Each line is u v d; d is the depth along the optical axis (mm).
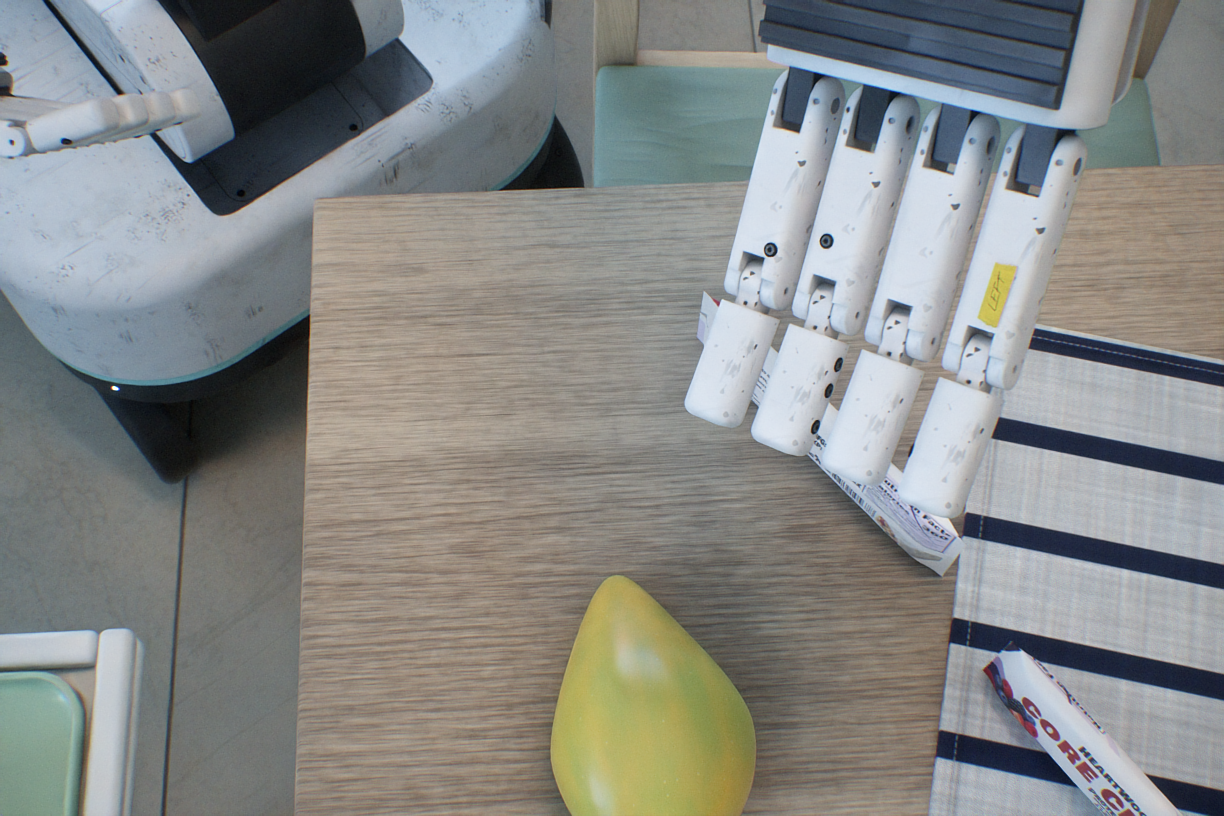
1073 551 613
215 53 1018
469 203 681
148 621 1352
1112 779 537
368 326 654
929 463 321
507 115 1198
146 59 1002
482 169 1234
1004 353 314
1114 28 293
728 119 1045
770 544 616
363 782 572
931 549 591
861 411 331
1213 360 651
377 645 595
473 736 580
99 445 1422
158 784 1292
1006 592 605
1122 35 297
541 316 658
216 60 1020
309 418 635
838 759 579
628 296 663
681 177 1024
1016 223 310
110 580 1367
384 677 589
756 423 346
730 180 1022
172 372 1180
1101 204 688
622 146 1034
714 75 1061
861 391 332
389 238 673
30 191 1099
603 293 663
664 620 562
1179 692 589
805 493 625
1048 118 297
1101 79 296
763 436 344
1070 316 663
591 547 614
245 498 1403
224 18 1010
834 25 320
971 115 316
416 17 1173
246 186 1292
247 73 1035
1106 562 611
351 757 576
